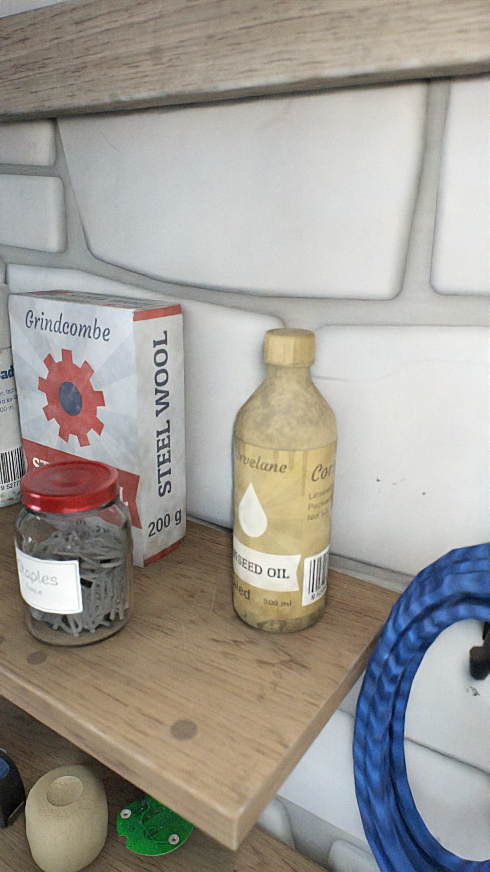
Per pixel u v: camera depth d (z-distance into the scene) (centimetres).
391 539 45.7
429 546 44.3
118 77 38.9
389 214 39.1
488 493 40.7
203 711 34.2
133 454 44.8
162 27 36.2
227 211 45.9
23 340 48.5
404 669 40.2
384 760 41.5
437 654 45.9
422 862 42.1
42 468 39.6
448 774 48.1
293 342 35.6
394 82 37.0
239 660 38.2
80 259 57.3
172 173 47.8
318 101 40.0
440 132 37.3
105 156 51.1
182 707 34.5
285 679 36.7
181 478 49.2
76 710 34.1
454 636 44.8
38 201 56.4
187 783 29.8
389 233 39.5
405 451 43.2
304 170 41.6
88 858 57.1
